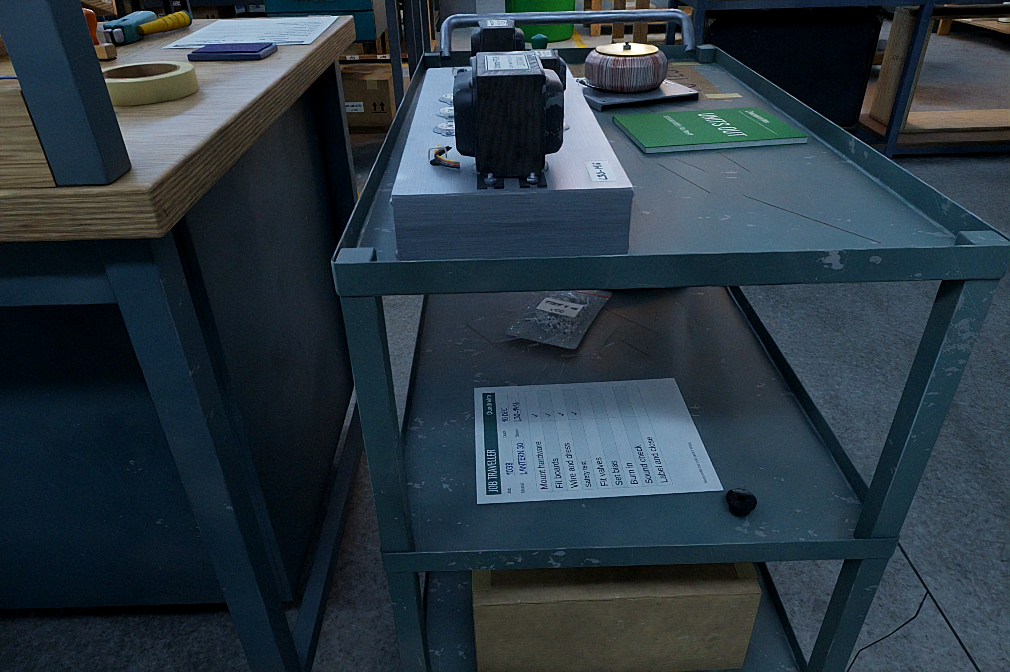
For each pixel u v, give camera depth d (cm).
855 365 184.2
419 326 105.4
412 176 57.8
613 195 54.8
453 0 673.8
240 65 89.4
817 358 187.4
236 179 88.2
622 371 98.5
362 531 139.2
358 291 53.1
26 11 45.2
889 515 67.3
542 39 112.8
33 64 46.9
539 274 52.6
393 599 72.7
